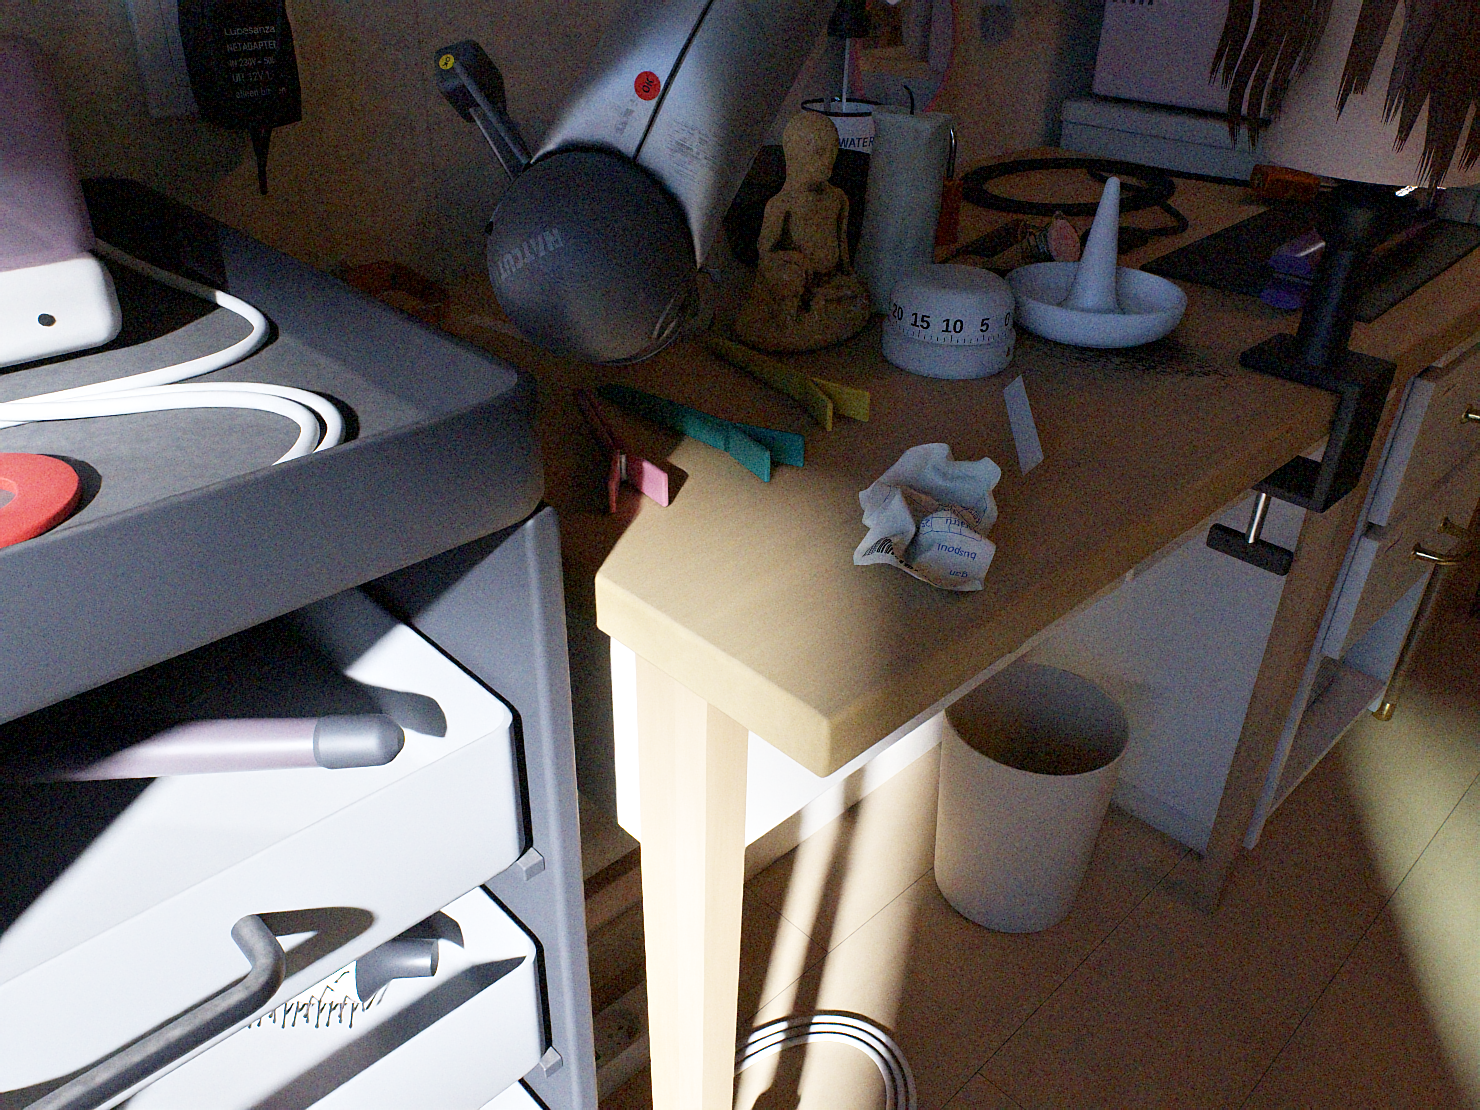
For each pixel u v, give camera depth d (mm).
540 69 737
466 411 334
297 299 463
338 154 666
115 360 450
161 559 285
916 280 600
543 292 365
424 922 572
